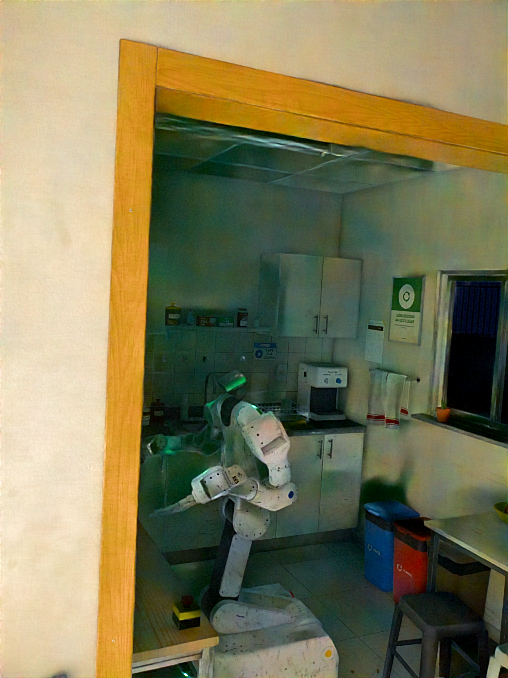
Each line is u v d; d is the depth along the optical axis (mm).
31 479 1137
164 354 4275
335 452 4345
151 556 2316
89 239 1141
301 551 4299
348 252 4675
